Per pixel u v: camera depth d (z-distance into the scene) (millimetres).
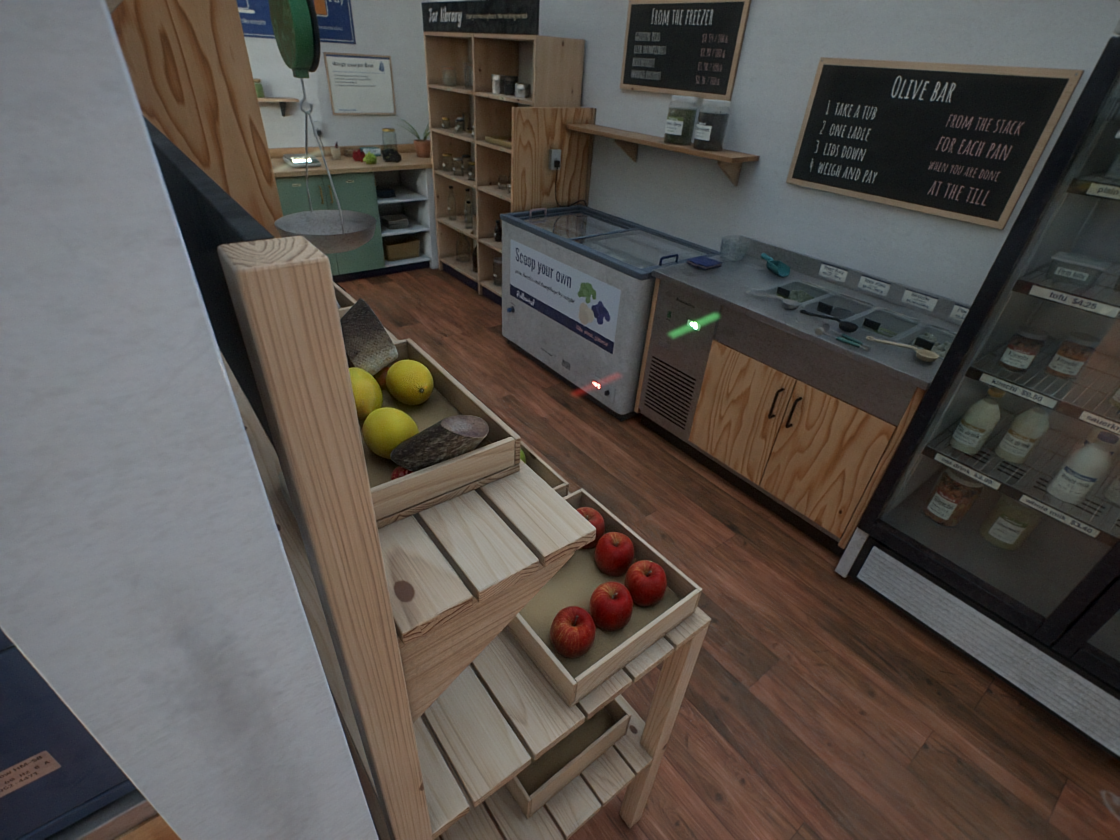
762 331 2231
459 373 3453
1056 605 1752
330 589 383
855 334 2059
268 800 430
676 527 2419
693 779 1570
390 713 502
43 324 207
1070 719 1700
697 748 1642
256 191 1574
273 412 300
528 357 3681
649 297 2675
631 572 972
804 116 2438
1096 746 1718
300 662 378
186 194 430
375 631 434
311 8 1169
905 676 1880
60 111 184
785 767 1612
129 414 240
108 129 193
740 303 2260
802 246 2646
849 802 1544
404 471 568
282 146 4347
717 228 2991
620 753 1244
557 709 833
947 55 1998
